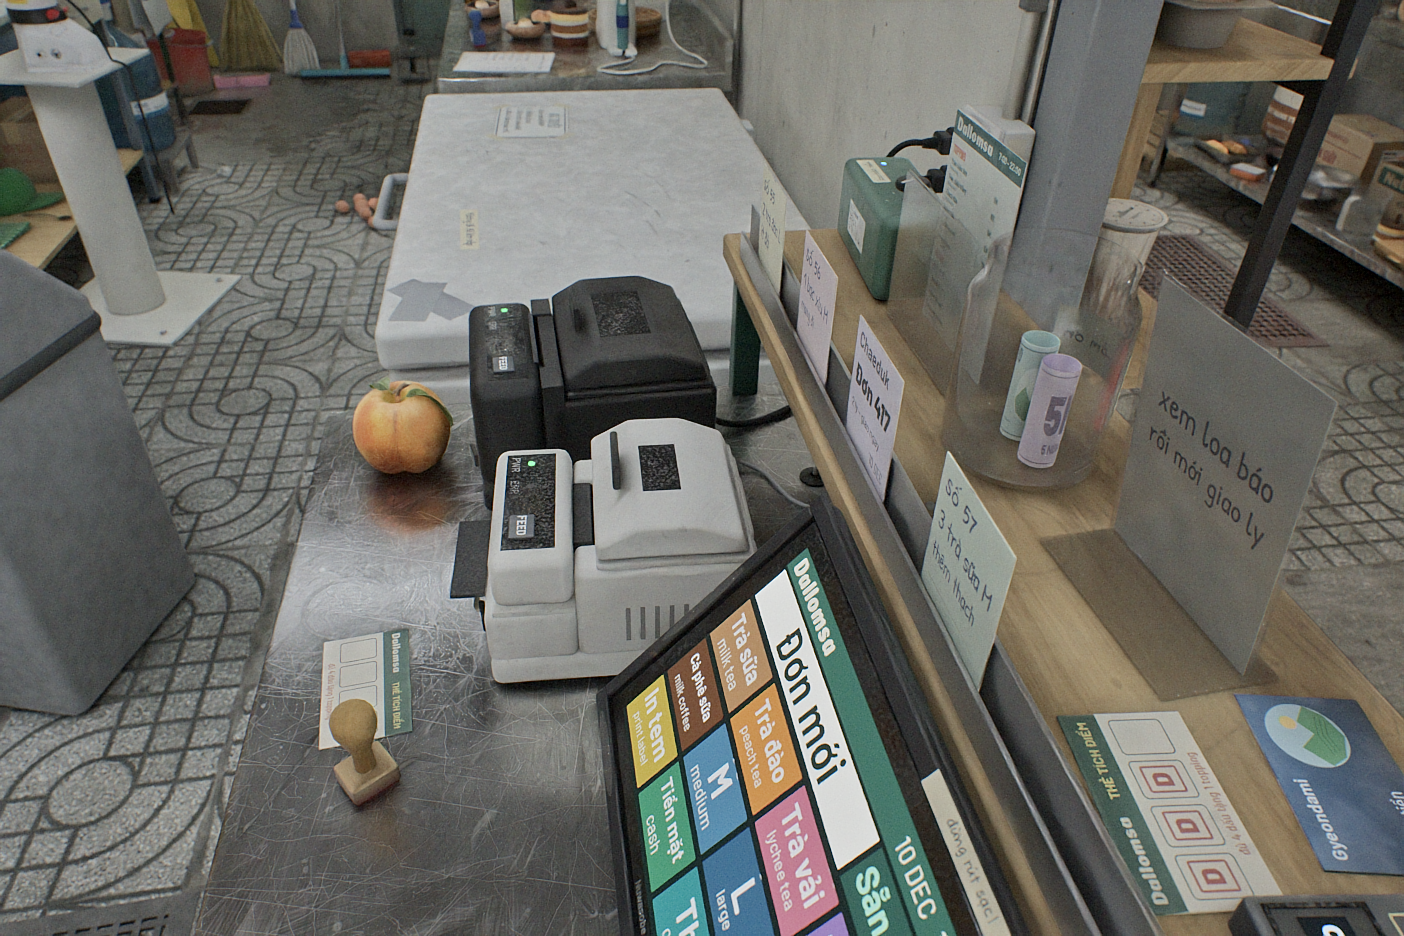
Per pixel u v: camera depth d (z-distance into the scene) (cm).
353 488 79.2
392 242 340.8
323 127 441.3
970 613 41.1
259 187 380.1
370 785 55.0
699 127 177.1
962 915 32.0
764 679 44.6
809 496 79.7
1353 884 36.2
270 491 225.9
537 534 58.2
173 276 312.6
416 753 58.5
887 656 39.8
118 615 177.3
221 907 50.5
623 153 164.7
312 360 274.4
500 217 141.0
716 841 41.8
